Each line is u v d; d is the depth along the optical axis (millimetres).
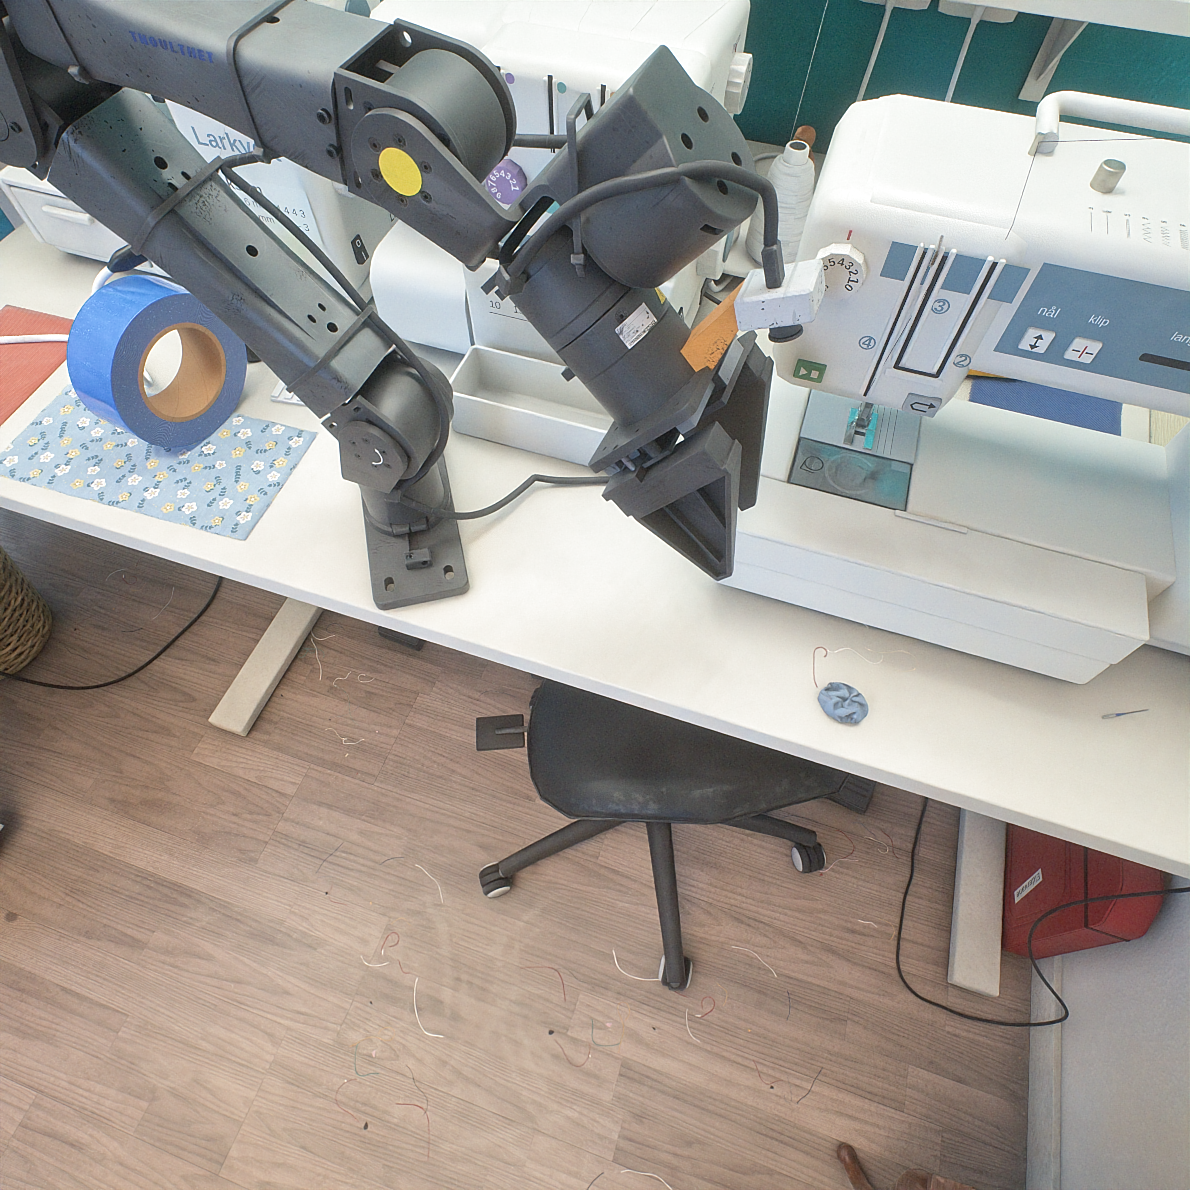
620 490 400
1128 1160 900
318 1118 1093
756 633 581
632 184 295
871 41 853
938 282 387
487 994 1180
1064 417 704
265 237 457
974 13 778
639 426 388
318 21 334
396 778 1360
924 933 1234
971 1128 1096
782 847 1304
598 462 399
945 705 551
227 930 1224
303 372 480
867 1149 1082
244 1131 1083
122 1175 1055
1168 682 563
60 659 1477
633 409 392
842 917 1246
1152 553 517
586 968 1201
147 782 1350
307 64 316
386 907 1245
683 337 384
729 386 390
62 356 733
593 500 648
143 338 581
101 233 747
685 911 1248
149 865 1275
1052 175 384
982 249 372
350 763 1374
